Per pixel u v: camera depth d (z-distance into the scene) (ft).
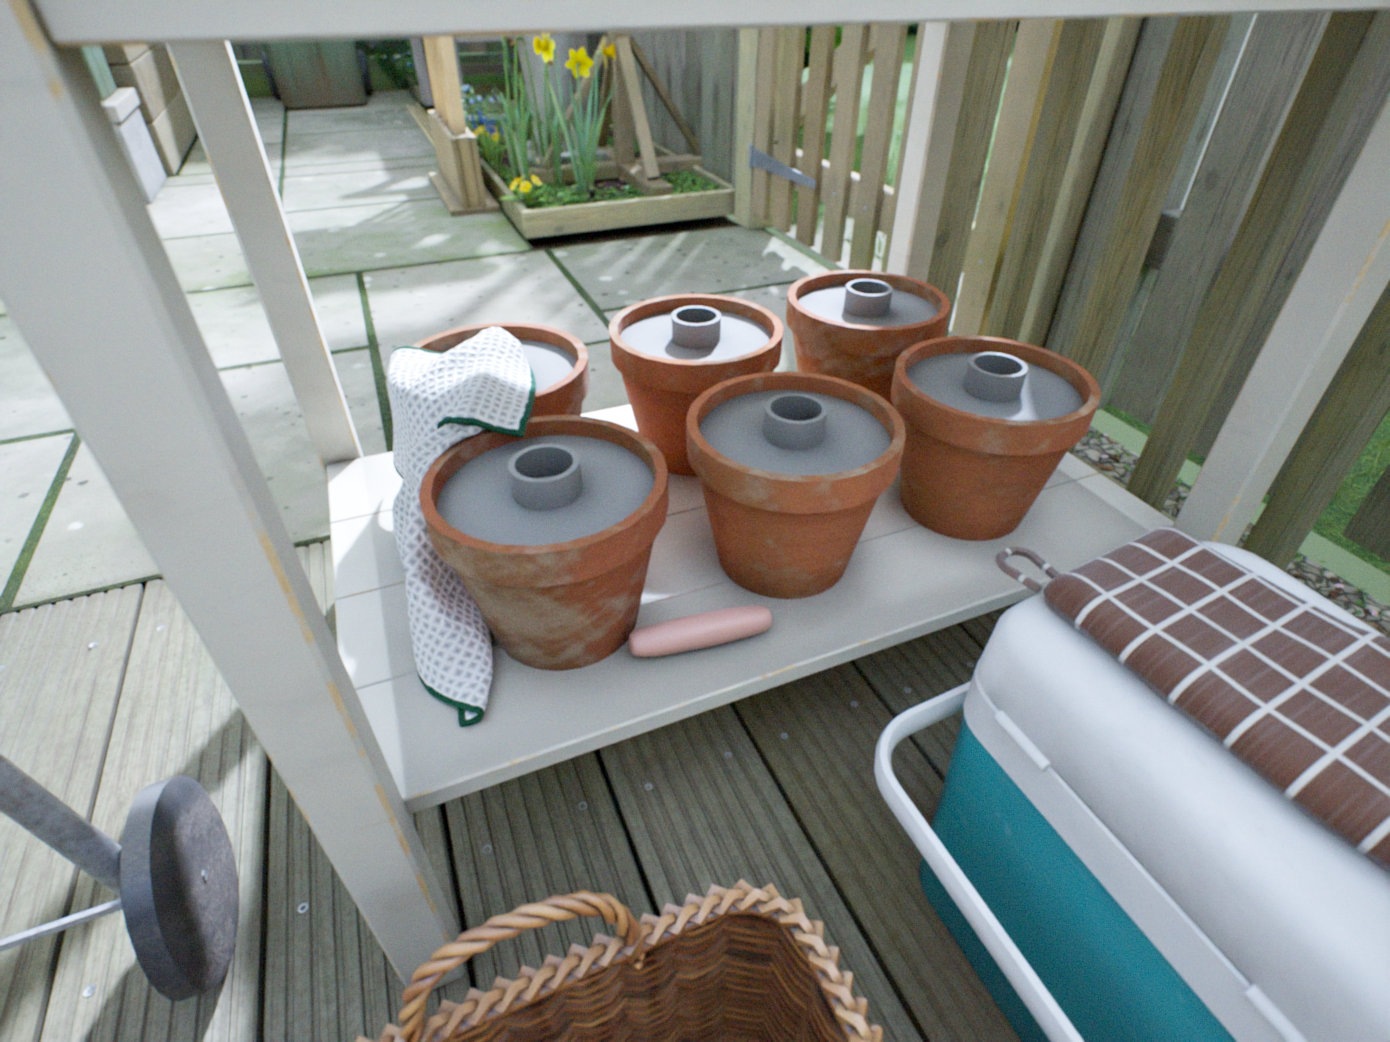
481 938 1.127
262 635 1.055
